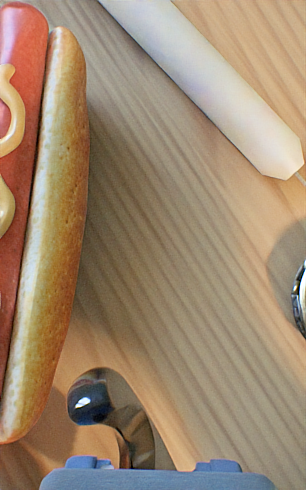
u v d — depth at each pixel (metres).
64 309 0.304
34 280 0.291
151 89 0.361
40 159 0.302
